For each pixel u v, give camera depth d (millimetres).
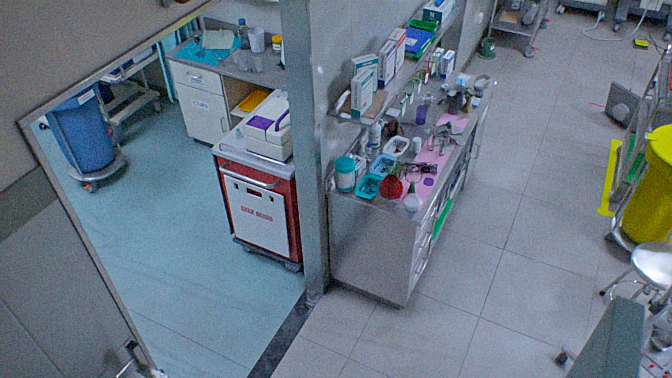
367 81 2339
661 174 2940
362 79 2302
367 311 3192
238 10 3867
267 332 3091
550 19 6047
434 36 2956
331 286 3330
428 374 2893
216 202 3891
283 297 3271
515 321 3135
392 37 2583
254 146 2779
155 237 3642
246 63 3702
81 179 3863
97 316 1455
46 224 1201
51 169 1162
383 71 2542
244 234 3267
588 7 5913
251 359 2966
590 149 4315
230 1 3847
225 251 3546
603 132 4481
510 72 5204
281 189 2846
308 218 2834
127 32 1249
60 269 1281
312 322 3139
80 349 1434
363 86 2318
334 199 2759
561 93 4924
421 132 3103
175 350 3010
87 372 1490
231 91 3865
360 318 3157
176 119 4661
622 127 4531
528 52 5375
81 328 1412
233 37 3974
